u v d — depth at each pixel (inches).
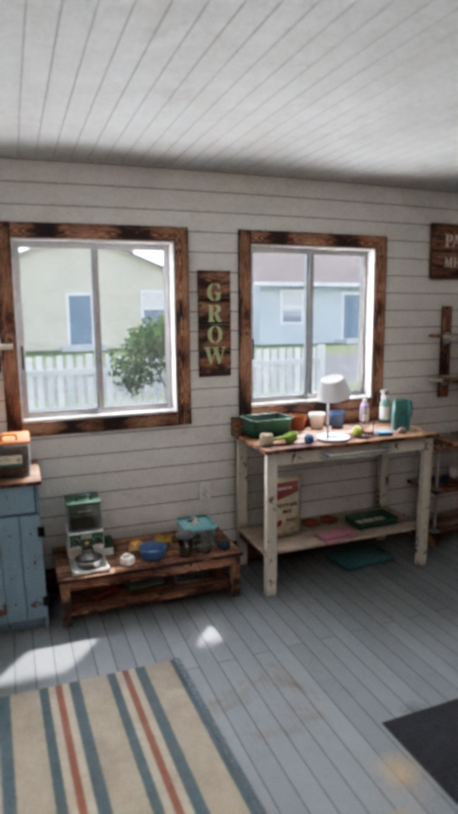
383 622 118.28
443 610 122.49
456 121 95.46
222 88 81.23
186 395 136.03
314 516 154.78
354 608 124.12
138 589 127.95
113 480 133.86
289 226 139.15
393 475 161.87
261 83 79.69
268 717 90.66
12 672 102.12
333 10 59.07
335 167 128.74
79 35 64.10
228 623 118.75
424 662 104.33
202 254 132.76
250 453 145.11
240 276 136.04
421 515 141.89
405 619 119.26
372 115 93.00
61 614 122.33
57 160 118.71
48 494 129.09
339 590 132.25
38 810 72.58
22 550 111.81
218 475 142.99
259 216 136.09
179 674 101.61
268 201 136.28
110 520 135.12
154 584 129.01
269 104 87.97
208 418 139.69
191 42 66.52
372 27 62.77
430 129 100.14
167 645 110.93
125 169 123.78
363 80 78.24
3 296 118.63
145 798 74.77
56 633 114.99
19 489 109.78
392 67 73.70
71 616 117.17
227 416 141.34
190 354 135.57
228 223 133.74
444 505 170.33
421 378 159.99
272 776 78.67
